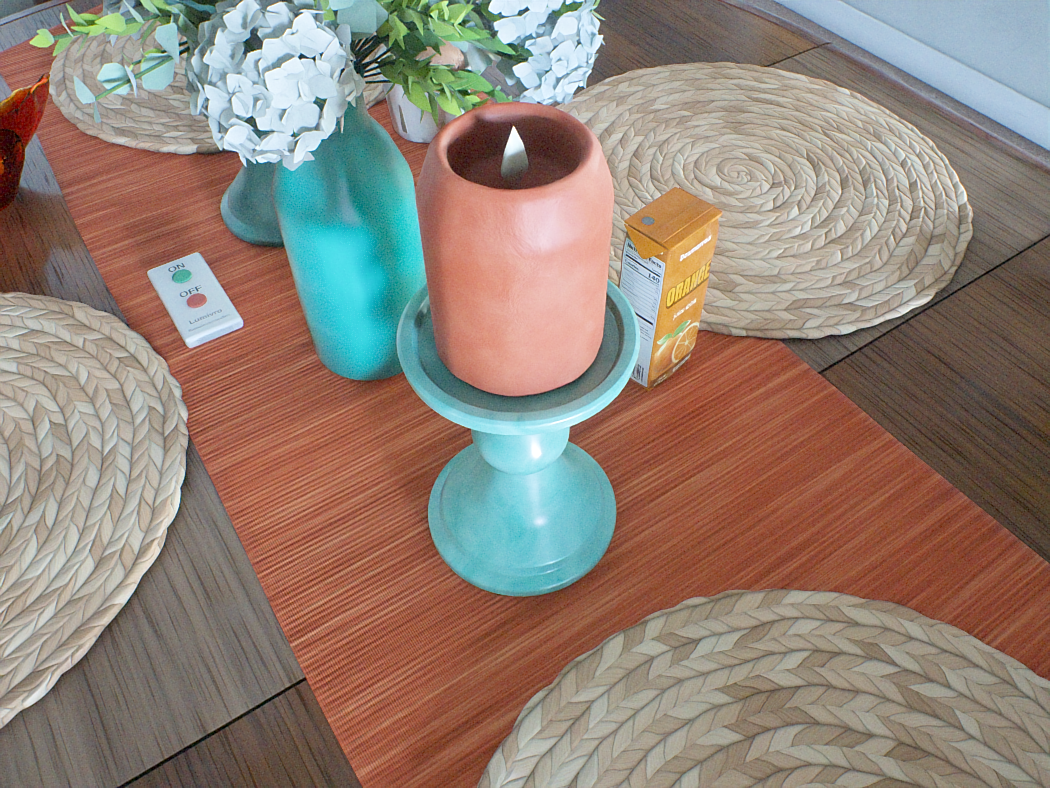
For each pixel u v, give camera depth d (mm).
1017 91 2000
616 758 390
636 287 487
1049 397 535
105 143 725
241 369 556
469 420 338
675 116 730
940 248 618
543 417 337
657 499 489
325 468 505
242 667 428
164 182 688
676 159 689
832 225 635
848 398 533
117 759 399
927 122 735
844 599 440
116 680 424
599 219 297
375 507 487
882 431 517
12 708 408
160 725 409
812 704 405
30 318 579
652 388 541
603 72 791
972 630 435
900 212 645
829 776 384
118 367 549
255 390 544
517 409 345
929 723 399
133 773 395
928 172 678
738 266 606
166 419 521
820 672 415
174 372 555
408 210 472
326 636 437
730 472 500
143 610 448
